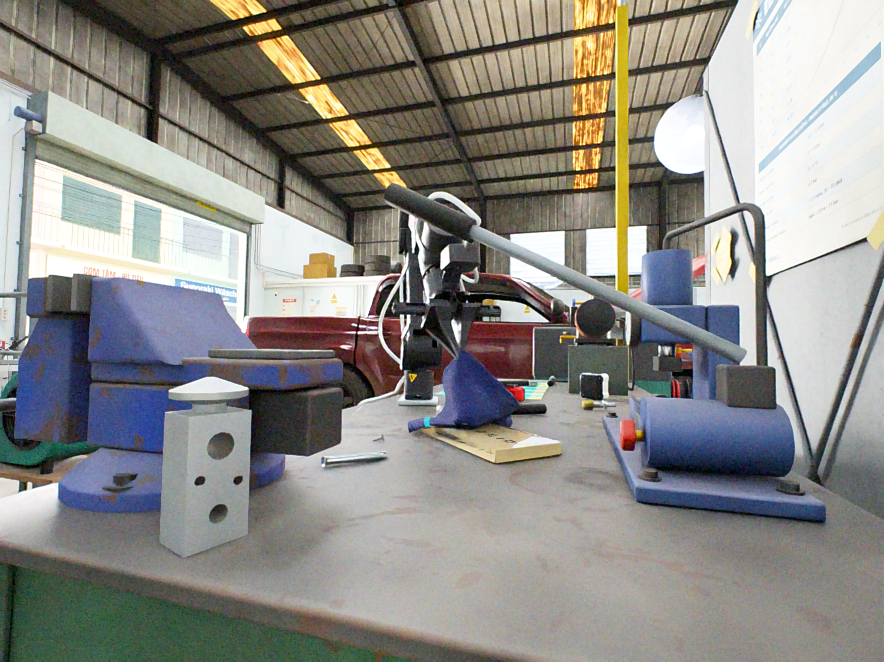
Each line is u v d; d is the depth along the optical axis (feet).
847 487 1.490
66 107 21.020
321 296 35.052
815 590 0.680
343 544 0.813
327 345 14.537
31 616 0.878
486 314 2.157
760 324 1.159
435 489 1.139
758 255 1.168
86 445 4.771
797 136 1.784
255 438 1.060
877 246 1.295
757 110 2.170
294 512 0.967
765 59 2.080
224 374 1.023
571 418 2.369
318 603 0.625
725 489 1.033
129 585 0.705
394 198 1.461
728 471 1.135
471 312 2.031
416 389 2.835
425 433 1.873
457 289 2.082
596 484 1.203
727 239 2.544
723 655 0.531
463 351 1.938
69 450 4.631
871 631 0.581
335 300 34.654
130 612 0.803
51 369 1.180
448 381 1.911
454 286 2.081
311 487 1.140
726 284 2.663
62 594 0.856
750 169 2.310
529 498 1.081
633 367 3.923
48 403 1.177
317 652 0.688
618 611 0.617
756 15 2.184
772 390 1.111
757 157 2.169
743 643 0.553
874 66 1.328
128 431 1.102
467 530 0.885
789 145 1.849
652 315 1.226
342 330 14.461
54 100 20.532
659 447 1.141
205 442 0.782
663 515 0.983
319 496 1.072
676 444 1.128
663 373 5.636
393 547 0.804
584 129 34.590
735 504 0.997
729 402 1.139
